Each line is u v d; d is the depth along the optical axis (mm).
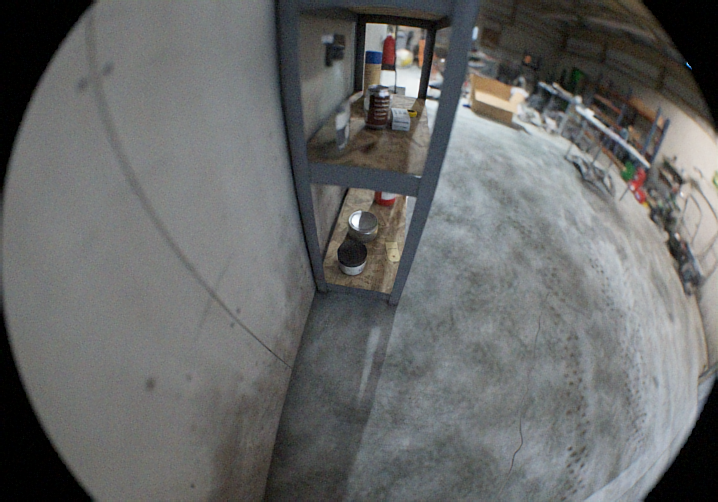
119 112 94
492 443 574
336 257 952
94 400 72
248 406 412
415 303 931
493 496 427
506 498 408
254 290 433
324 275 896
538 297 961
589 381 662
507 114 2568
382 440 605
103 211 108
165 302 202
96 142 81
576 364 729
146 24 65
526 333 847
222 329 328
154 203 172
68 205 67
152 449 126
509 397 681
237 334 376
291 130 425
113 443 71
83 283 89
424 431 624
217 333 313
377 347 813
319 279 859
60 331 55
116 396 104
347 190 1282
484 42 5272
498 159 1805
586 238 1275
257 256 430
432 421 646
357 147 535
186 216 227
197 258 258
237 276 366
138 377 144
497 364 769
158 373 178
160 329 192
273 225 480
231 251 339
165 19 81
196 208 242
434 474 520
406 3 216
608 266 1118
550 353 780
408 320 884
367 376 745
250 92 282
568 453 466
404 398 699
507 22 4443
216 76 200
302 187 540
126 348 136
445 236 1169
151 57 97
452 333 854
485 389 710
